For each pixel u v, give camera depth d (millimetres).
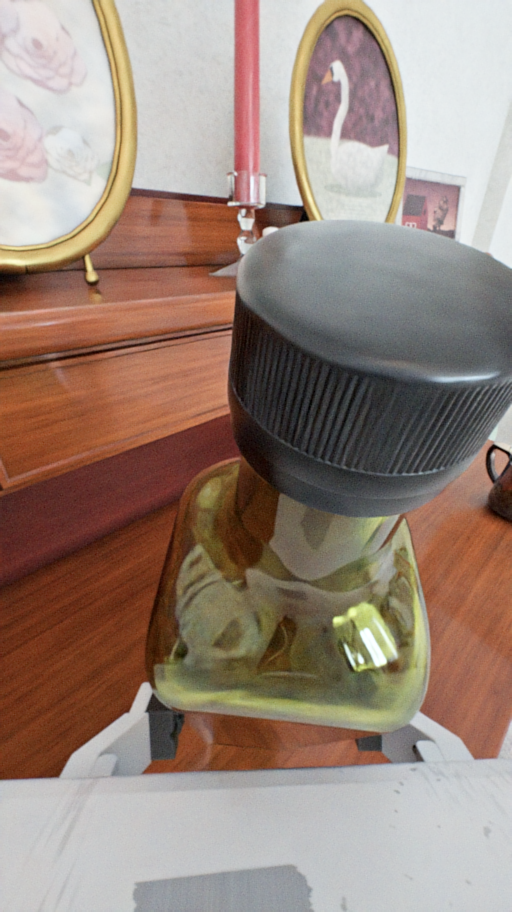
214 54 419
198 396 277
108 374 221
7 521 402
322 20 338
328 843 76
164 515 542
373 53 388
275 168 532
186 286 259
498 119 942
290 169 551
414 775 90
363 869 72
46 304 183
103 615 398
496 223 1054
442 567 467
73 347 183
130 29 358
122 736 115
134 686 336
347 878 70
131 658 358
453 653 370
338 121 383
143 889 69
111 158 235
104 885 70
